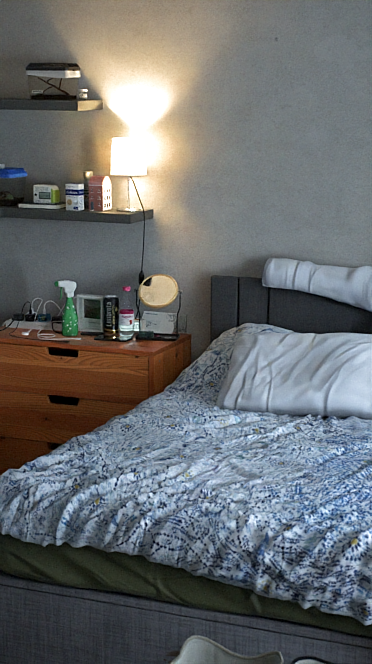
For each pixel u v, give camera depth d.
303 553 3.411
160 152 5.534
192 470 3.898
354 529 3.465
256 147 5.367
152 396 4.883
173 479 3.833
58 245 5.799
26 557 3.772
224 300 5.444
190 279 5.584
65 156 5.708
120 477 3.789
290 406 4.598
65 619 3.781
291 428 4.411
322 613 3.447
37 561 3.761
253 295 5.390
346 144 5.221
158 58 5.462
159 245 5.612
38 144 5.748
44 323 5.673
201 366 5.008
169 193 5.551
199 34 5.375
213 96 5.399
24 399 5.517
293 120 5.287
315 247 5.346
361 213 5.247
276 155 5.340
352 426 4.442
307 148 5.285
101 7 5.520
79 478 3.872
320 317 5.296
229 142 5.408
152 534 3.573
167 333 5.593
